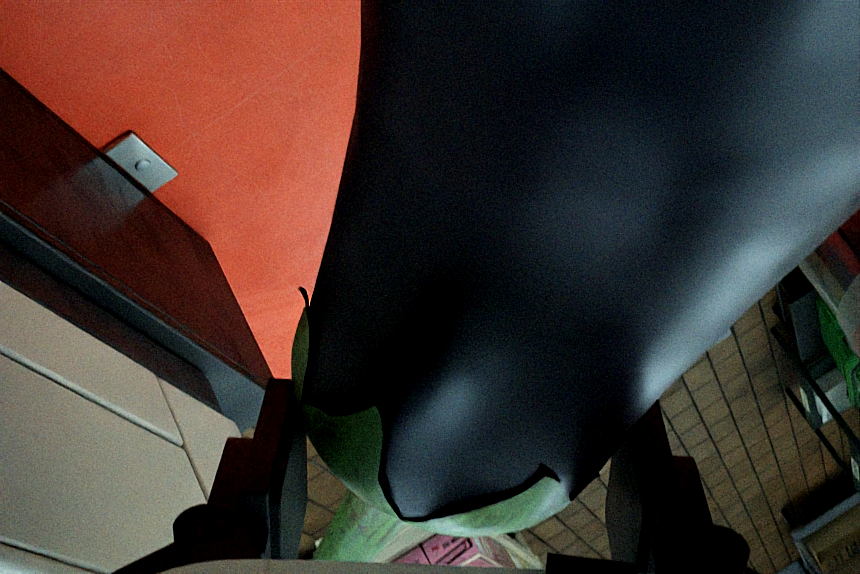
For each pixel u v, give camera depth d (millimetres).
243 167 590
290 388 234
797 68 130
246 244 639
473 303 183
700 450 4401
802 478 5443
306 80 563
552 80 141
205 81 534
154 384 446
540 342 184
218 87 540
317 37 545
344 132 605
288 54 545
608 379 191
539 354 186
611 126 143
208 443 462
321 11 534
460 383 195
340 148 614
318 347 219
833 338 3246
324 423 219
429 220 179
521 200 163
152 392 439
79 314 419
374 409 205
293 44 541
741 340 3733
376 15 166
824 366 3726
